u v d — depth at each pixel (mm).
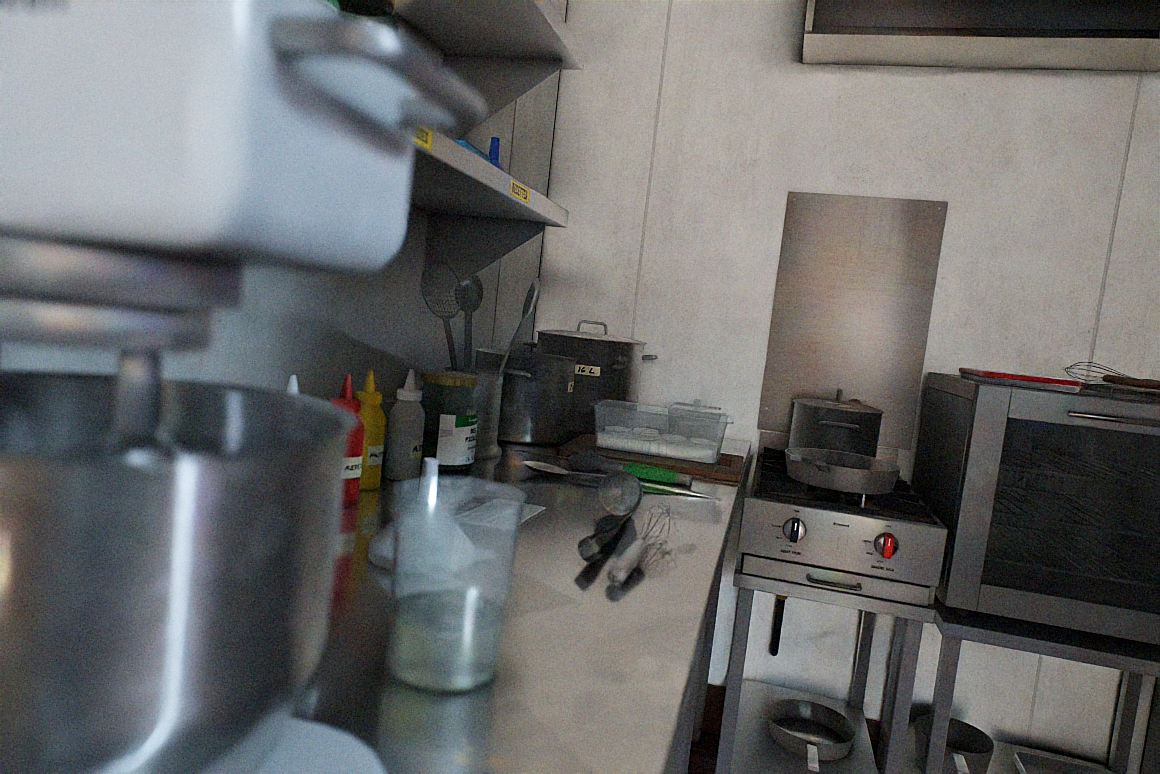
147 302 308
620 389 2094
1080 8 1853
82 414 442
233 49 252
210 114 251
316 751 447
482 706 600
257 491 301
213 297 334
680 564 1016
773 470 1920
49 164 263
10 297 302
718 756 1729
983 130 2102
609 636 759
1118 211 2038
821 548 1625
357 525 1030
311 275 1266
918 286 2158
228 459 288
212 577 291
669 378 2346
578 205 2381
